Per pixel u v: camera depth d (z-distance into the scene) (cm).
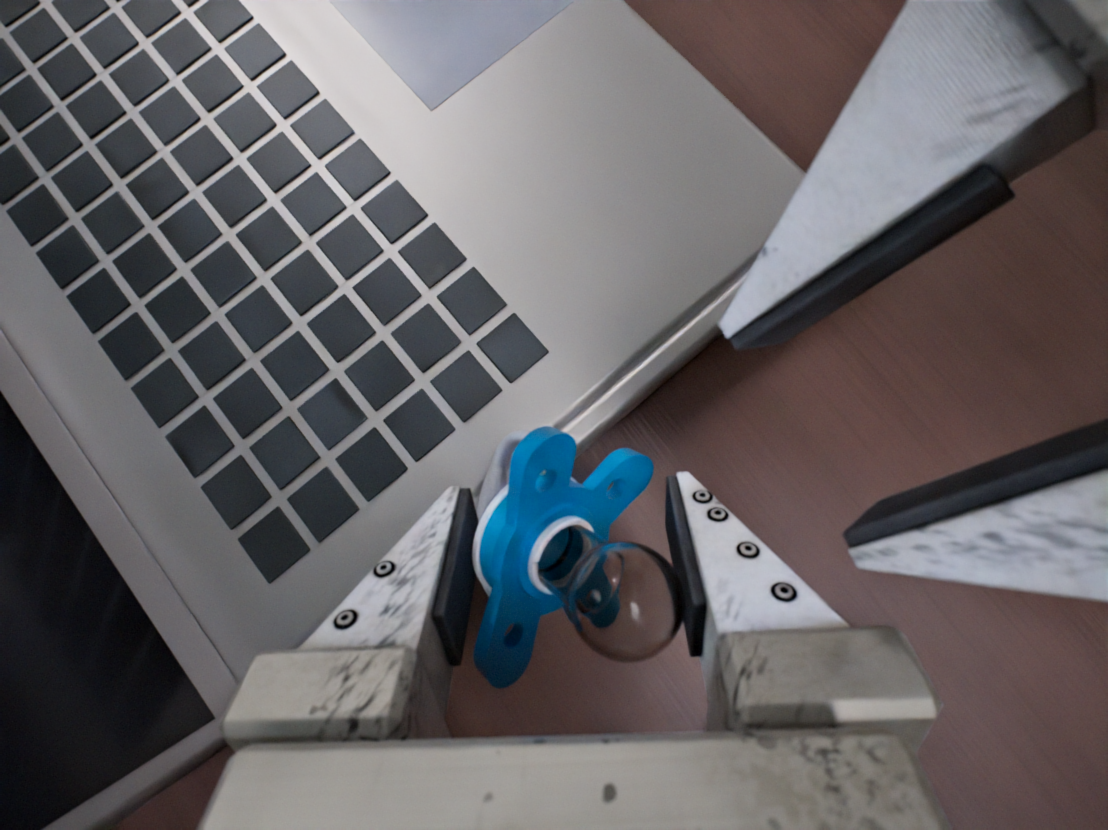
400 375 16.6
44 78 19.0
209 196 17.9
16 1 19.6
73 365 17.3
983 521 5.4
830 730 5.5
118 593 14.5
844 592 16.7
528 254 17.1
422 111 18.1
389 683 7.2
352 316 17.0
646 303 16.7
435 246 17.2
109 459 16.7
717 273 16.7
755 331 6.8
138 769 12.3
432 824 5.1
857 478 17.2
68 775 11.3
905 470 17.2
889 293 18.1
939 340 17.8
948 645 16.3
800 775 5.1
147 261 17.6
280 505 16.2
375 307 17.0
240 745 7.1
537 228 17.3
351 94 18.4
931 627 16.4
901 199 5.4
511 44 18.4
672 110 17.7
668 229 17.1
